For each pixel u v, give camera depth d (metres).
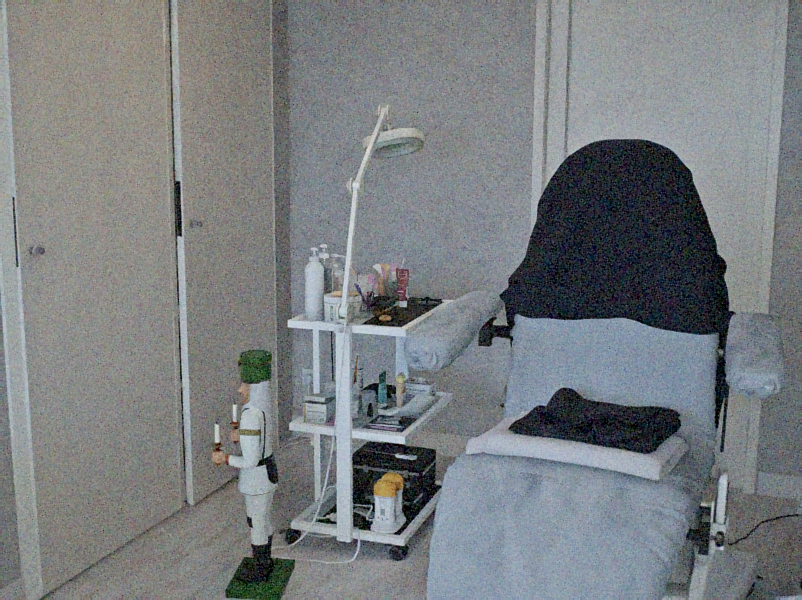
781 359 2.379
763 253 3.892
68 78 3.075
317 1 4.397
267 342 4.436
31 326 2.999
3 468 2.962
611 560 2.253
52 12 2.983
